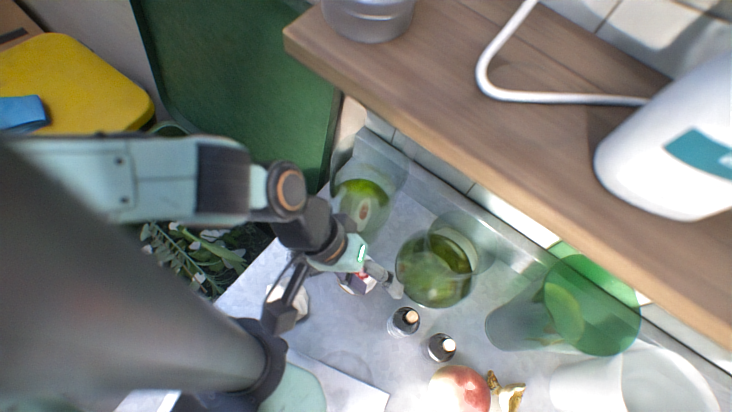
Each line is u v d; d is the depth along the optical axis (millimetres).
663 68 346
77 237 81
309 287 647
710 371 597
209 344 188
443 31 337
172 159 244
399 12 303
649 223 289
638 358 664
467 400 540
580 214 286
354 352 618
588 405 627
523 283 691
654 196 272
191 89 913
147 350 125
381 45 324
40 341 79
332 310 638
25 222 66
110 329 99
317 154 793
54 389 101
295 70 662
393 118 314
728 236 292
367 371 610
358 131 686
